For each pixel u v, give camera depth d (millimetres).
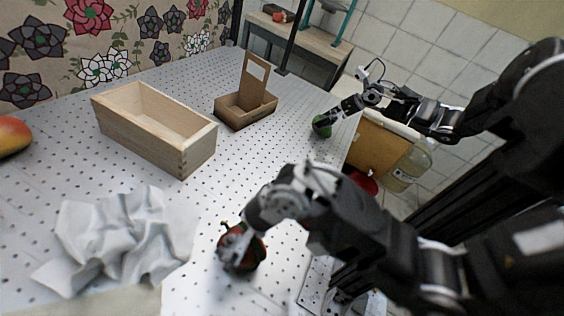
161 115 591
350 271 616
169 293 373
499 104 422
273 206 278
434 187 2006
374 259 271
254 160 637
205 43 974
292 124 815
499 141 1610
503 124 363
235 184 561
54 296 330
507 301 214
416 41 1490
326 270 747
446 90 1572
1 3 420
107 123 509
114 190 462
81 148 504
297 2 1648
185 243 422
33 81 519
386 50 1586
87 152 502
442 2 1339
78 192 439
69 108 570
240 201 532
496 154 340
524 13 1232
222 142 648
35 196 412
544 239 199
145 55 744
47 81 542
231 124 687
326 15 1618
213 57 986
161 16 725
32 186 422
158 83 746
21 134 433
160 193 431
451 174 1881
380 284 267
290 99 935
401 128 1319
